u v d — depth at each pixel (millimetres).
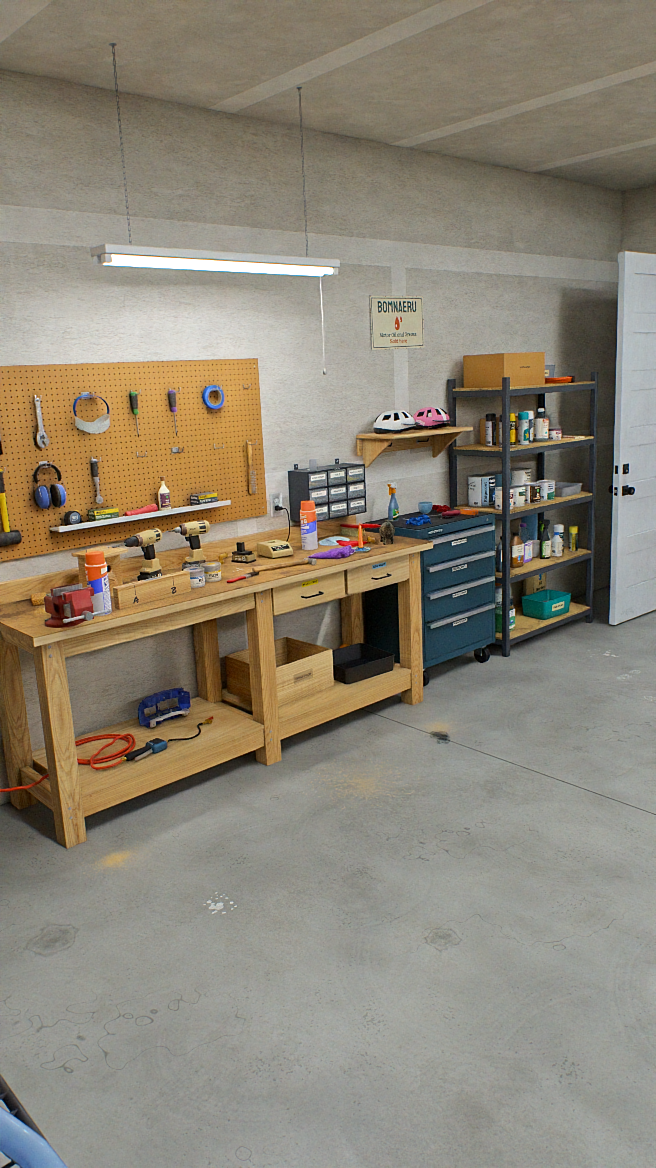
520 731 4311
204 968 2678
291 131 4345
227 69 3516
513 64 3613
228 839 3427
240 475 4395
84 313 3749
